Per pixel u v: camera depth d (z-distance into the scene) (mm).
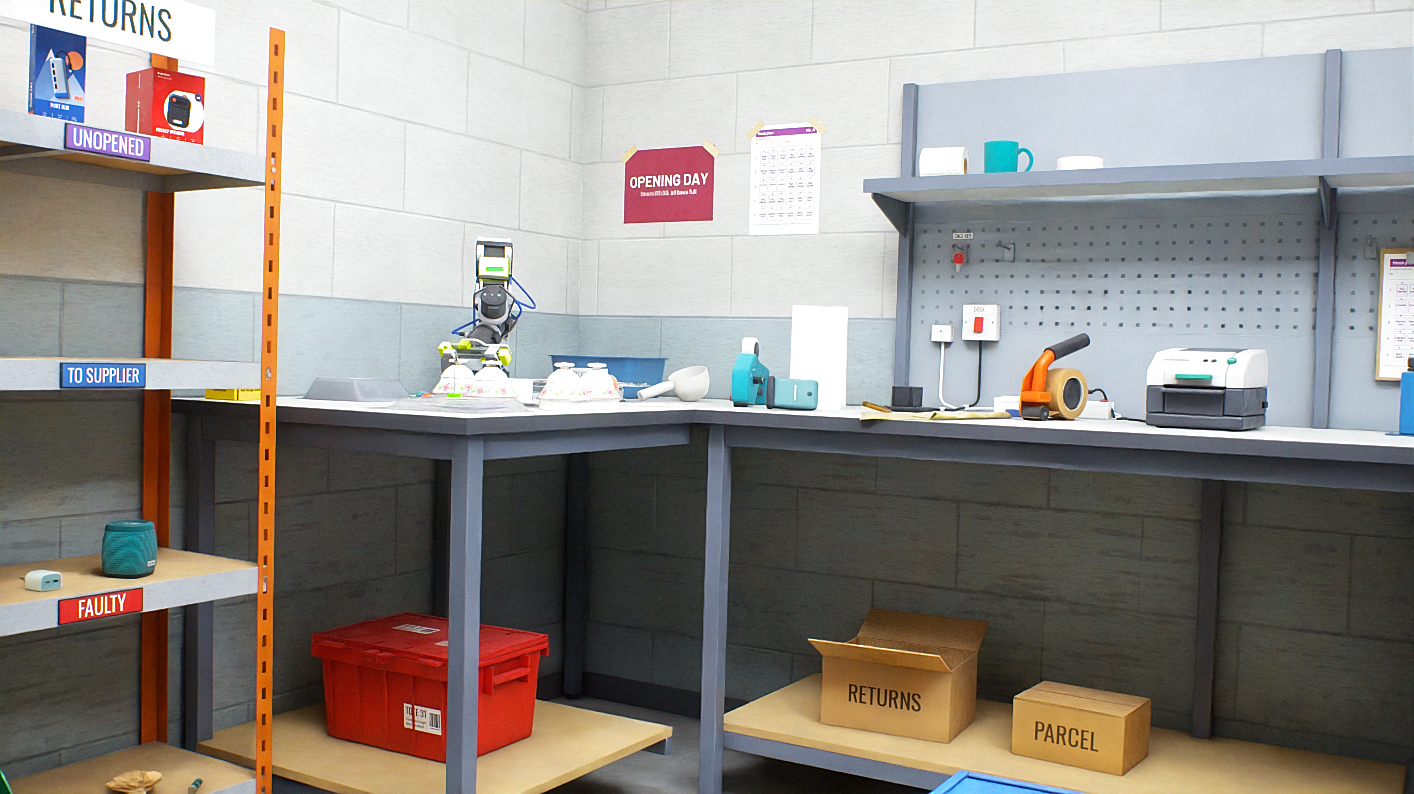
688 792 2968
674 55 3607
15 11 1907
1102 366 2997
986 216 3136
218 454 2700
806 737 2789
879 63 3290
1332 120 2709
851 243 3337
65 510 2399
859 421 2623
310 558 2932
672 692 3625
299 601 2908
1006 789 1344
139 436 2533
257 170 2321
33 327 2329
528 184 3559
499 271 2924
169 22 2141
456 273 3320
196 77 2250
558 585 3754
